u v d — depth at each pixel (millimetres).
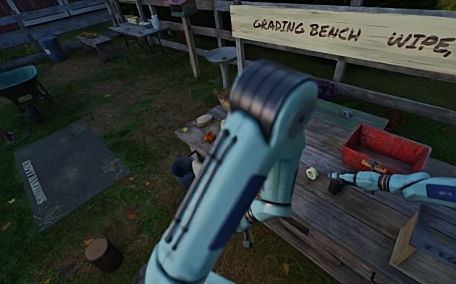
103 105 3592
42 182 2396
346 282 1197
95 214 2013
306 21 1073
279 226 1473
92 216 1994
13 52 6451
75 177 2400
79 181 2348
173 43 5153
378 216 876
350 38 979
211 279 577
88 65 5173
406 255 681
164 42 5409
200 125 1455
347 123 1951
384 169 931
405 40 851
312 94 266
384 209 896
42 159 2697
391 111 2315
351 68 3638
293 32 1149
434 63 828
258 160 277
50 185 2349
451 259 595
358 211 901
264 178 303
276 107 245
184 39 4118
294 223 1468
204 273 328
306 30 1096
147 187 2189
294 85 244
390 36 877
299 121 276
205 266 322
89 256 1479
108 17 6468
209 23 4866
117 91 3894
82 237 1847
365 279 1198
